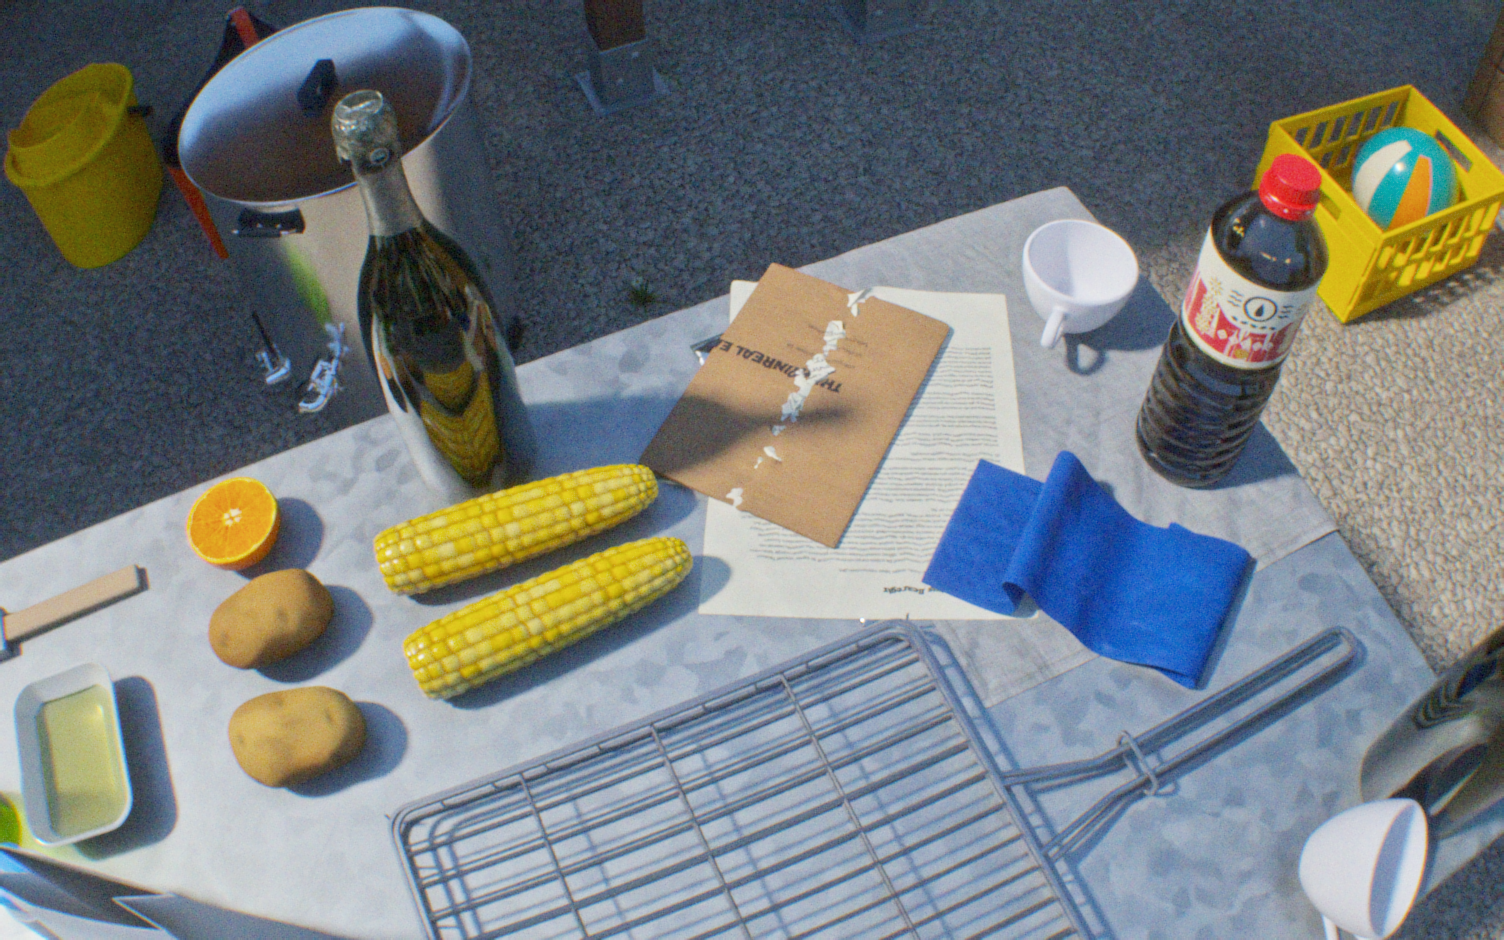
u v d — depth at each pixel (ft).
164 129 7.355
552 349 6.051
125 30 8.222
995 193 6.685
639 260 6.408
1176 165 6.848
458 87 4.673
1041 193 3.189
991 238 3.085
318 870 2.120
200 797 2.200
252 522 2.485
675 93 7.271
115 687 2.345
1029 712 2.314
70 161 5.900
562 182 6.801
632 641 2.429
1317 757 2.214
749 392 2.775
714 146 6.955
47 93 6.395
